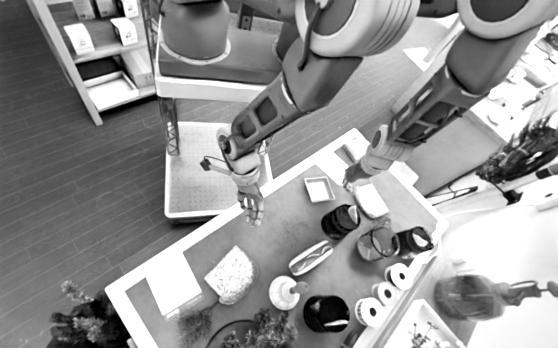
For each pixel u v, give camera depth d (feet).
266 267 2.141
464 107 1.182
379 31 0.738
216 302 1.907
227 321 1.865
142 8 2.266
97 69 5.140
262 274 2.103
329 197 2.646
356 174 2.155
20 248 3.634
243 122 1.457
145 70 5.020
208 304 1.886
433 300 1.507
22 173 4.141
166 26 1.567
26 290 3.419
